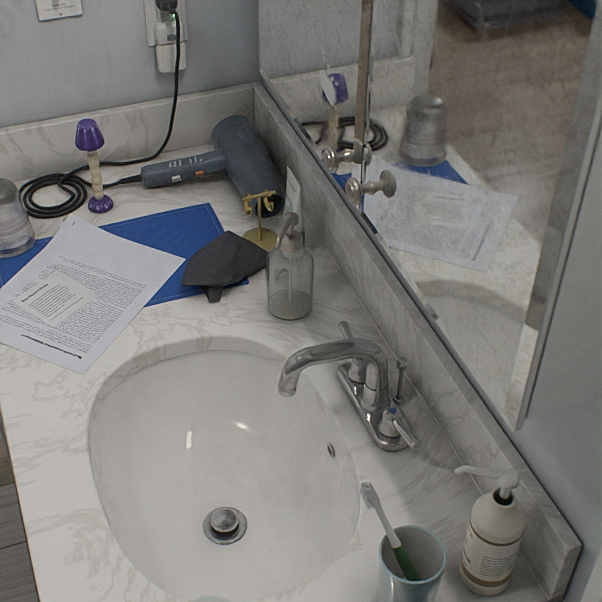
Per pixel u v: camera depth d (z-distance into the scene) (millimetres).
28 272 1502
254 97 1744
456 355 1231
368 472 1223
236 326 1419
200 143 1771
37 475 1216
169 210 1625
